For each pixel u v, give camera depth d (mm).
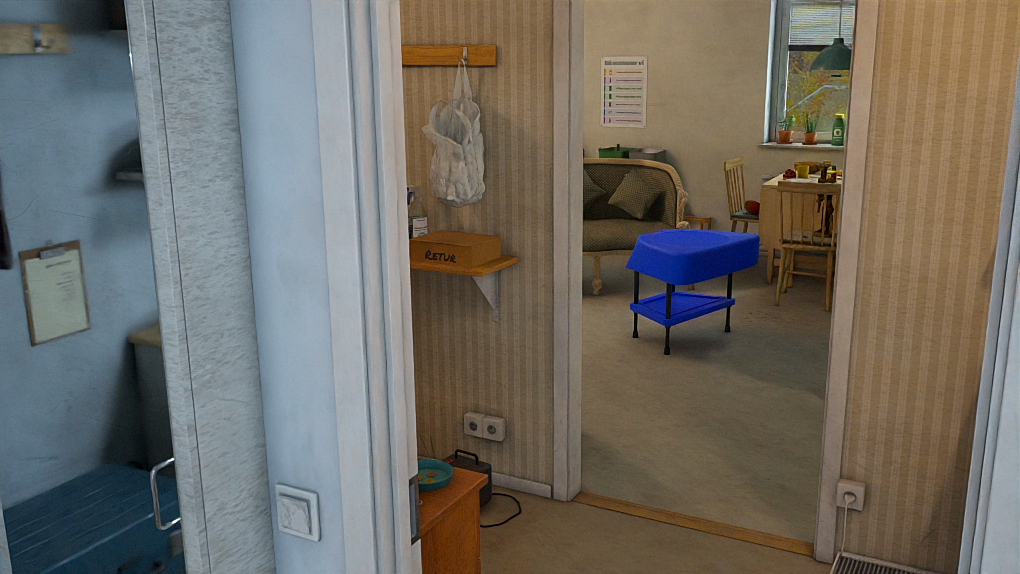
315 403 1433
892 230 2885
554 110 3312
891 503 3074
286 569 1547
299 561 1528
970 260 2800
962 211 2781
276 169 1365
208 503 1406
